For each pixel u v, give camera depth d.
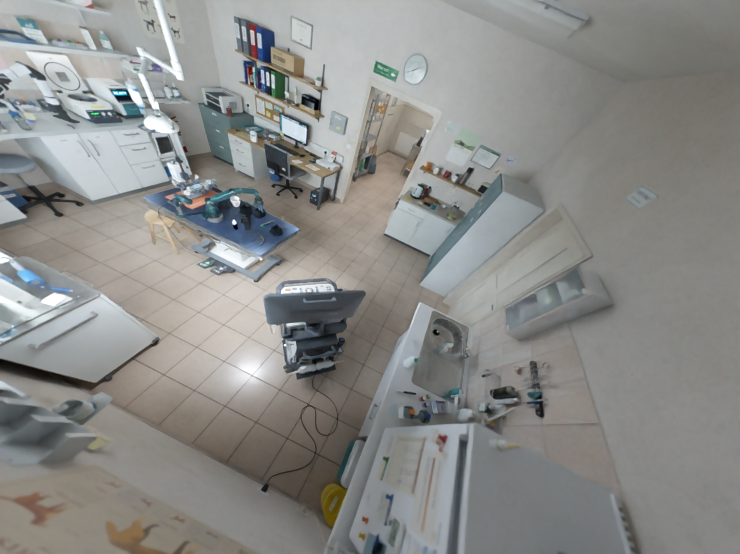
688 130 1.211
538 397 1.091
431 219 3.463
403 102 6.193
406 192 3.578
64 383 1.514
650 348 0.825
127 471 0.817
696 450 0.609
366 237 3.903
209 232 2.076
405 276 3.527
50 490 0.546
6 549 0.376
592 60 1.966
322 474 1.708
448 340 2.080
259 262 2.854
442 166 3.286
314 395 2.045
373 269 3.411
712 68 1.241
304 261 3.096
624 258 1.123
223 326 2.206
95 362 1.506
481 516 0.550
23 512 0.456
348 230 3.880
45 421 0.678
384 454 1.117
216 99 3.357
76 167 2.344
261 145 3.479
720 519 0.525
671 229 0.998
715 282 0.767
